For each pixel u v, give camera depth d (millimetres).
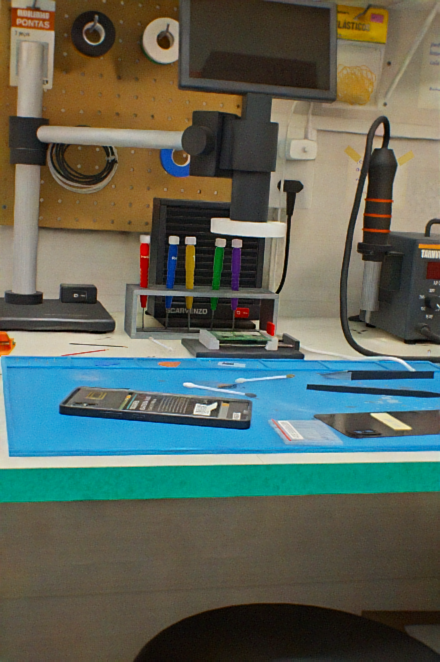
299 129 1315
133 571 1422
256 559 1471
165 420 754
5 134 1243
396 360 1046
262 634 889
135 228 1310
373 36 1301
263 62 1020
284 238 1373
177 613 1454
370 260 1224
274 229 1023
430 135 1398
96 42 1251
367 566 1524
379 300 1296
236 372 969
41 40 1206
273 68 1022
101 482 648
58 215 1280
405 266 1219
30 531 1338
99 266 1323
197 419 752
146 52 1225
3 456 654
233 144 1026
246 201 1028
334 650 868
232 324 1240
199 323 1228
